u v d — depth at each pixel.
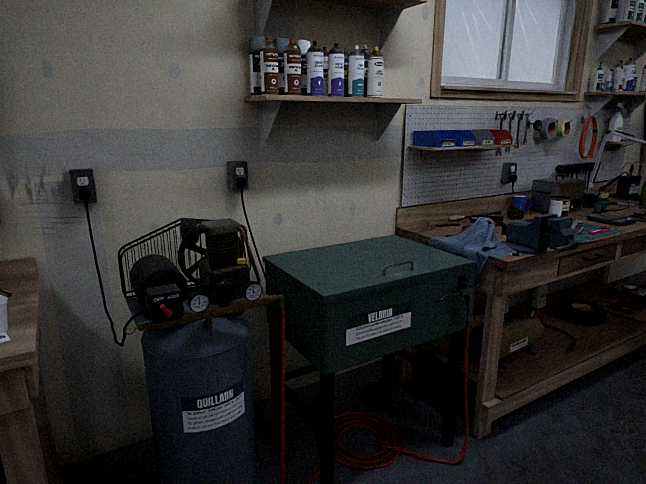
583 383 2.555
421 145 2.205
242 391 1.506
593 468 1.935
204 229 1.443
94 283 1.667
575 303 2.932
